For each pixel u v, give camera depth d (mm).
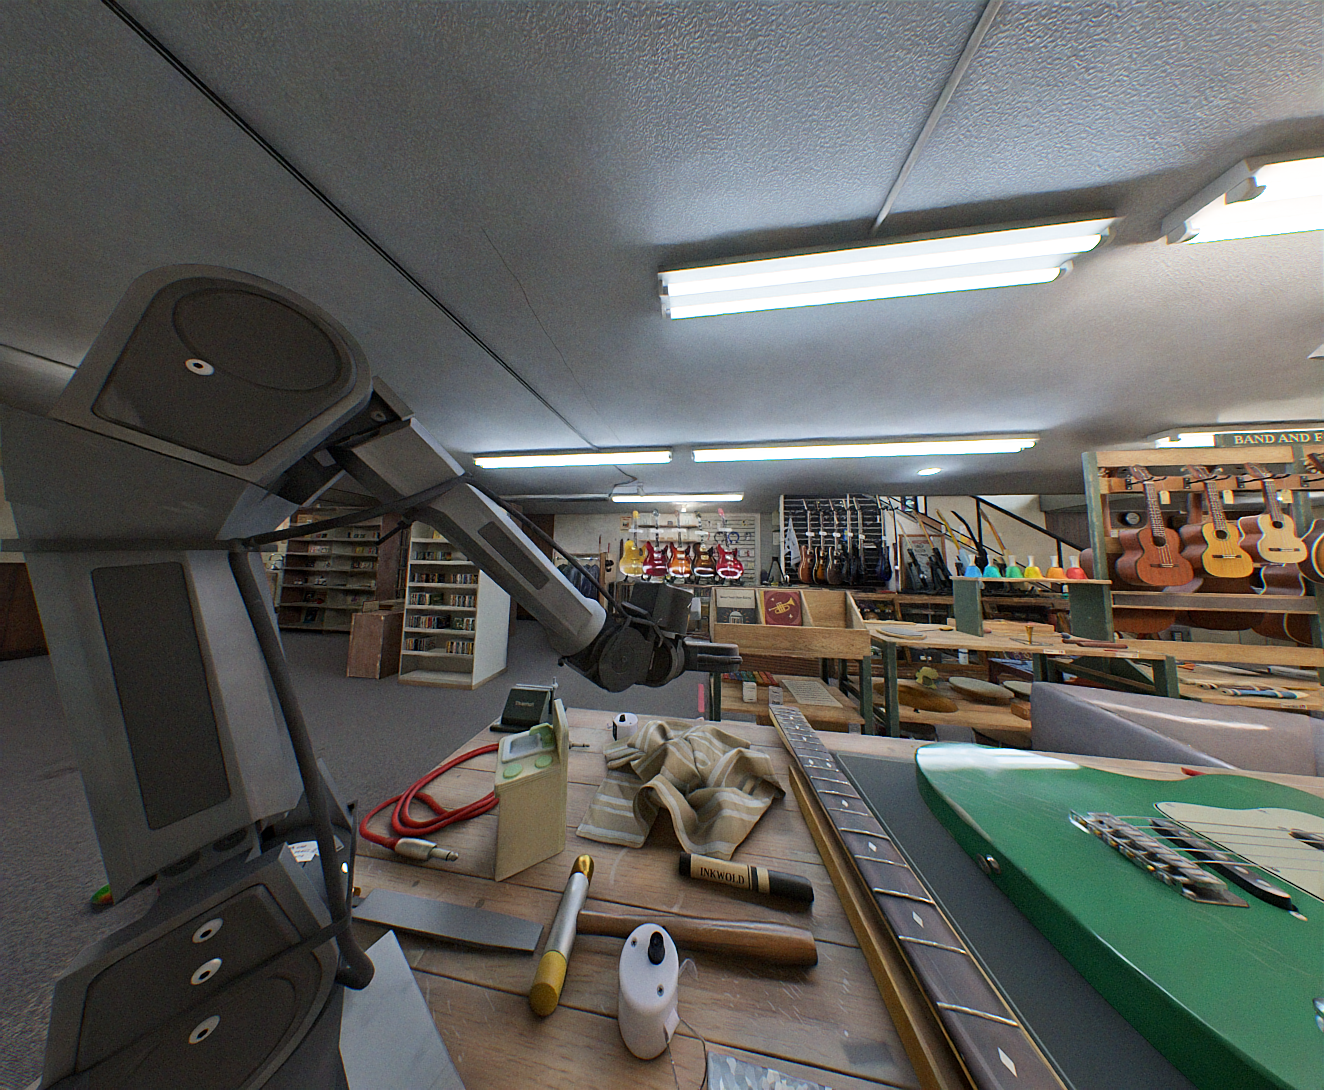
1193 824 278
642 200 703
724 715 2137
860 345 1154
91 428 93
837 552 3151
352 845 154
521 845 278
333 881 120
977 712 1385
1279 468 2426
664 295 867
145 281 100
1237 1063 153
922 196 686
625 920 228
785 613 1579
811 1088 154
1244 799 307
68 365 1359
